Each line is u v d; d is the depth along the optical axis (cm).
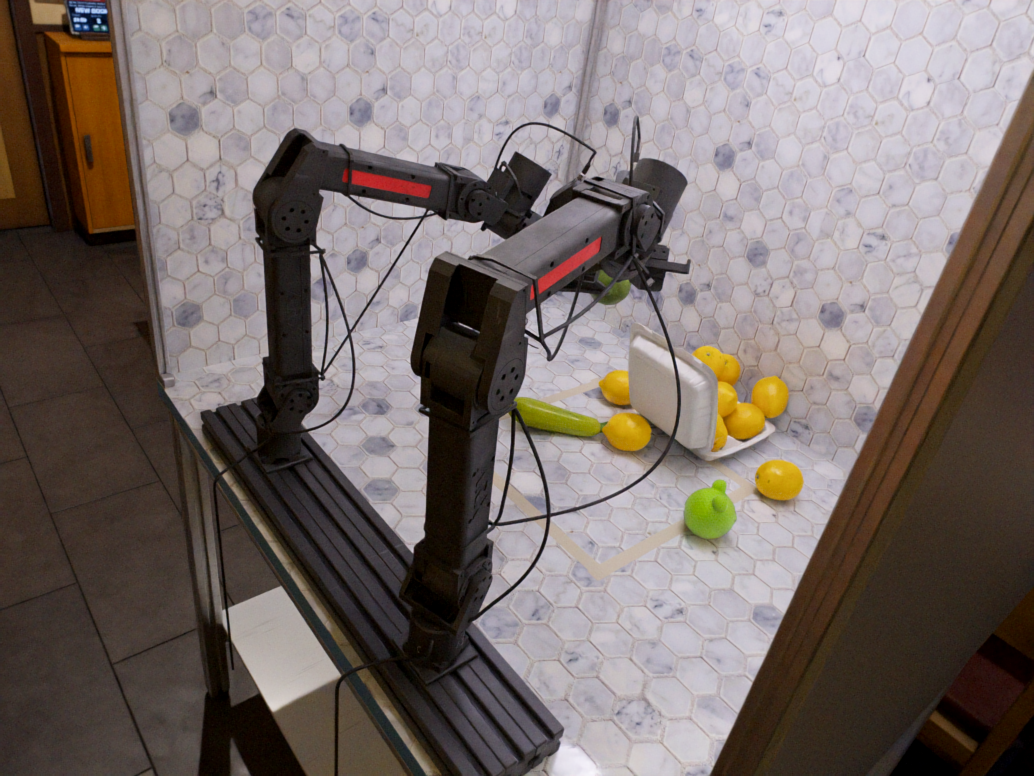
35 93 335.6
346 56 123.1
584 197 75.2
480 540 76.8
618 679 89.4
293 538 96.3
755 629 98.9
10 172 352.2
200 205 119.8
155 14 103.1
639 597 101.0
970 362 26.7
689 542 111.7
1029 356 30.8
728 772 42.2
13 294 312.4
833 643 34.1
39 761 153.9
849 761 63.8
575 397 142.0
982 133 104.3
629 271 88.5
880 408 29.7
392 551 97.6
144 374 276.2
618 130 155.1
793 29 121.6
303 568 95.4
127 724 163.2
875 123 115.2
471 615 79.3
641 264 78.8
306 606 94.0
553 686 87.4
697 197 144.0
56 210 363.8
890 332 121.3
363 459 118.0
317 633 96.5
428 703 79.6
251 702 171.7
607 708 85.8
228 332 133.8
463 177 99.4
